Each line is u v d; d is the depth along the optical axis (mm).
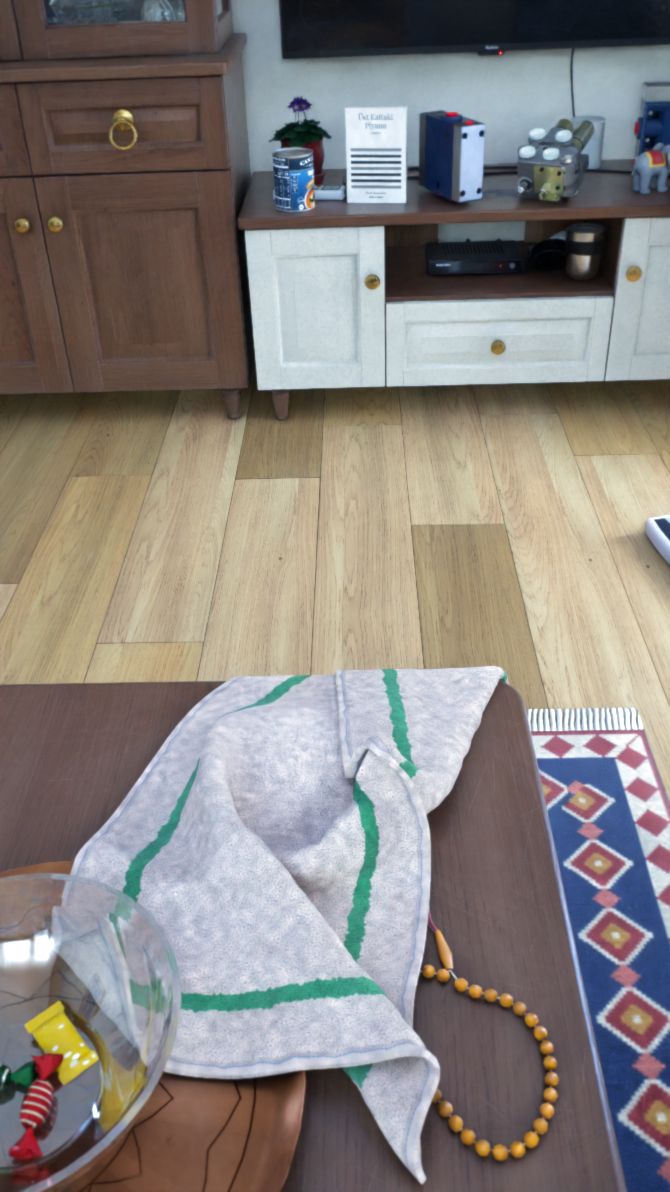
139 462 2354
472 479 2233
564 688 1656
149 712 957
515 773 876
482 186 2326
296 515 2136
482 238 2662
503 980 714
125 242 2235
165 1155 620
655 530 1959
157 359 2394
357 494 2197
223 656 1756
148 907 758
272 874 736
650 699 1627
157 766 892
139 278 2281
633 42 2314
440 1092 643
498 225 2642
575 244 2285
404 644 1765
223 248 2238
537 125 2503
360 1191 603
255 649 1769
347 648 1762
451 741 874
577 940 1258
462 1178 607
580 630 1780
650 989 1200
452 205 2203
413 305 2290
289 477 2270
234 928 732
